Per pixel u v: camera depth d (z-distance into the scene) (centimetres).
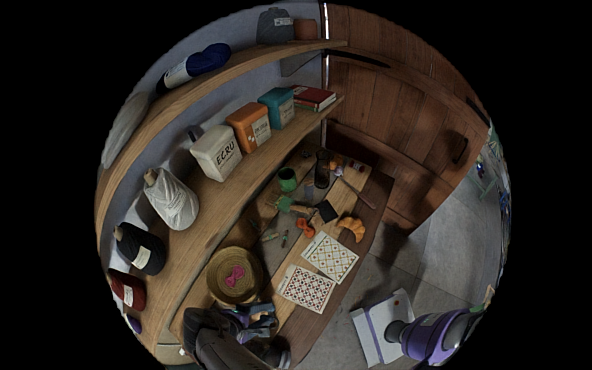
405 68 52.8
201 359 12.9
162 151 36.5
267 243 79.8
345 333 119.5
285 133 55.5
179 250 37.3
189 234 39.4
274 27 25.7
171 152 39.8
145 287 31.3
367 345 101.7
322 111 62.0
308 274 72.4
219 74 20.2
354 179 95.2
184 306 63.9
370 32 44.5
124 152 12.6
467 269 128.7
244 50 35.6
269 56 25.9
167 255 36.5
